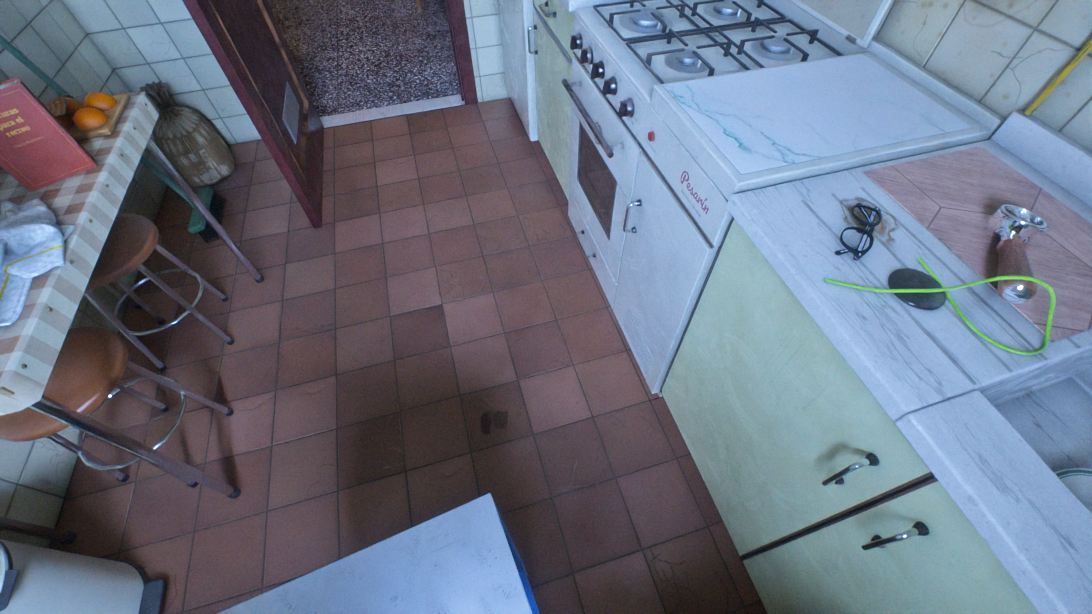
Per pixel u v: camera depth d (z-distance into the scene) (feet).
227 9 4.952
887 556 2.106
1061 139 2.492
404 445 4.590
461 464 4.472
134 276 5.944
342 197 6.920
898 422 1.782
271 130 5.359
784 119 2.870
